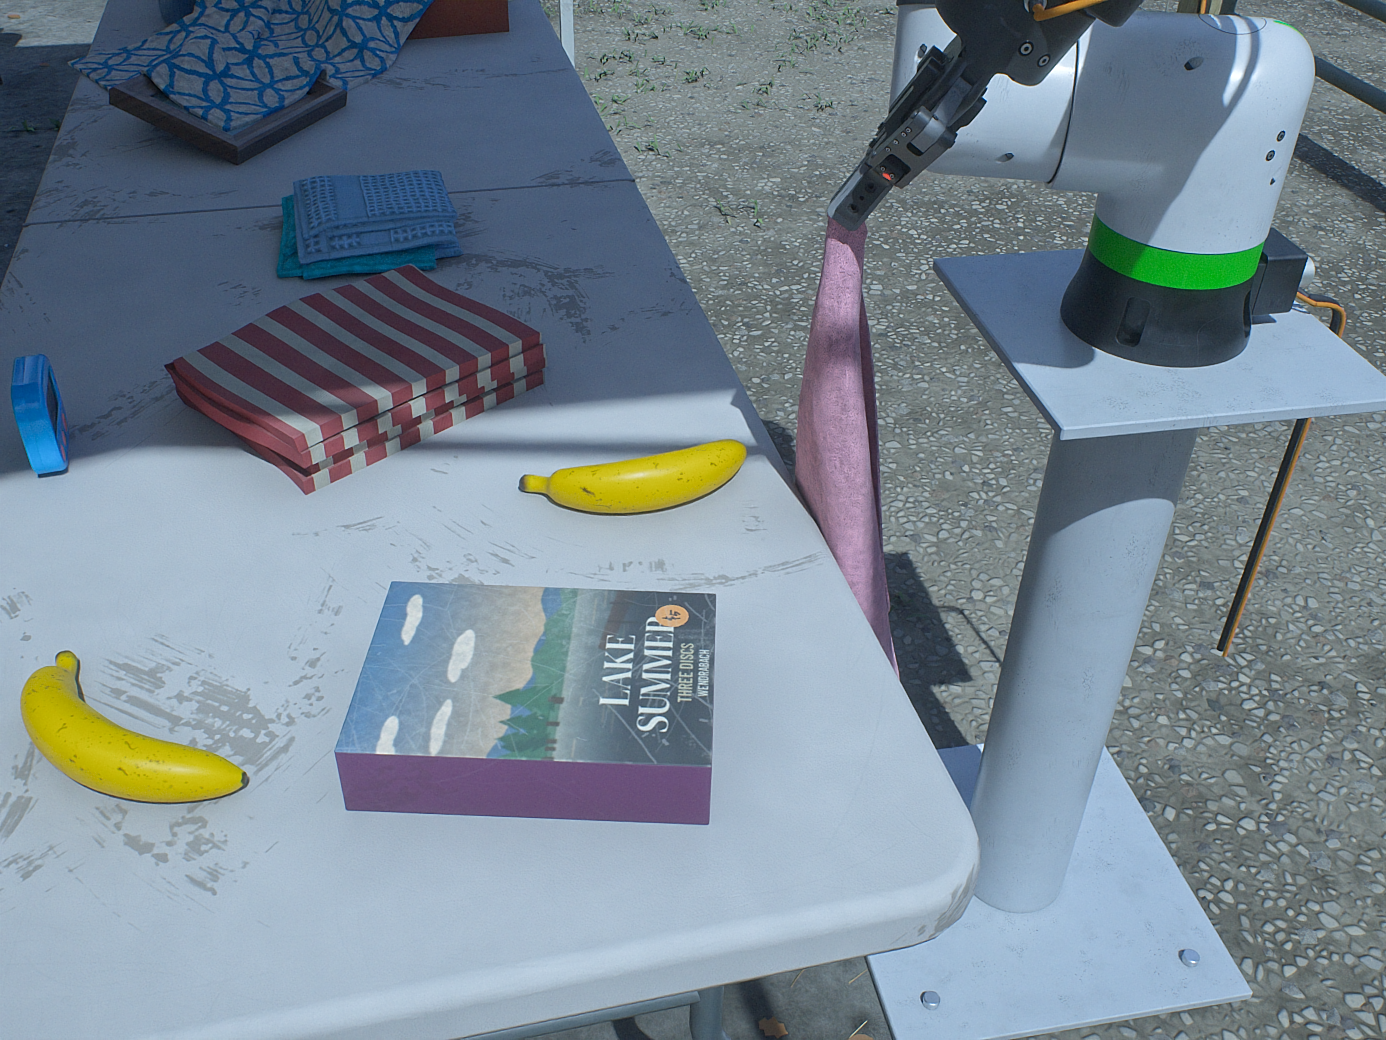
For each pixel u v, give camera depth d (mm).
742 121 3596
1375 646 1926
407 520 891
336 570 846
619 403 1016
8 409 990
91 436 963
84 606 813
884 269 2880
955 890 664
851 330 818
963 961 1465
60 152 1393
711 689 702
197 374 949
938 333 2657
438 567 851
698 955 633
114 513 889
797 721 748
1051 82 969
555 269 1198
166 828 676
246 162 1383
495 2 1735
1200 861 1603
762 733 739
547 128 1481
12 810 683
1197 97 955
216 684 761
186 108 1405
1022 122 981
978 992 1434
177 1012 593
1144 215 1020
